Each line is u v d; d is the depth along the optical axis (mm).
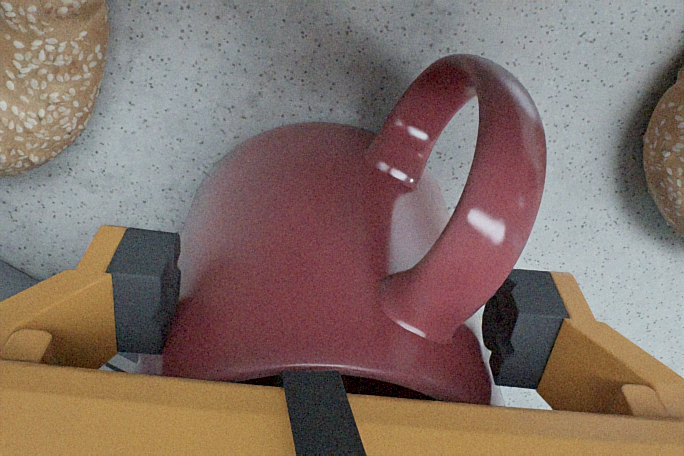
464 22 175
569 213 205
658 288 221
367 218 146
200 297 129
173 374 113
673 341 234
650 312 226
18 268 213
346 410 79
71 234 207
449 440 79
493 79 127
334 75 182
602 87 184
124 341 121
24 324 99
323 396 81
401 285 118
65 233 206
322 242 135
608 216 206
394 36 176
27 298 103
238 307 120
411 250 142
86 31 158
